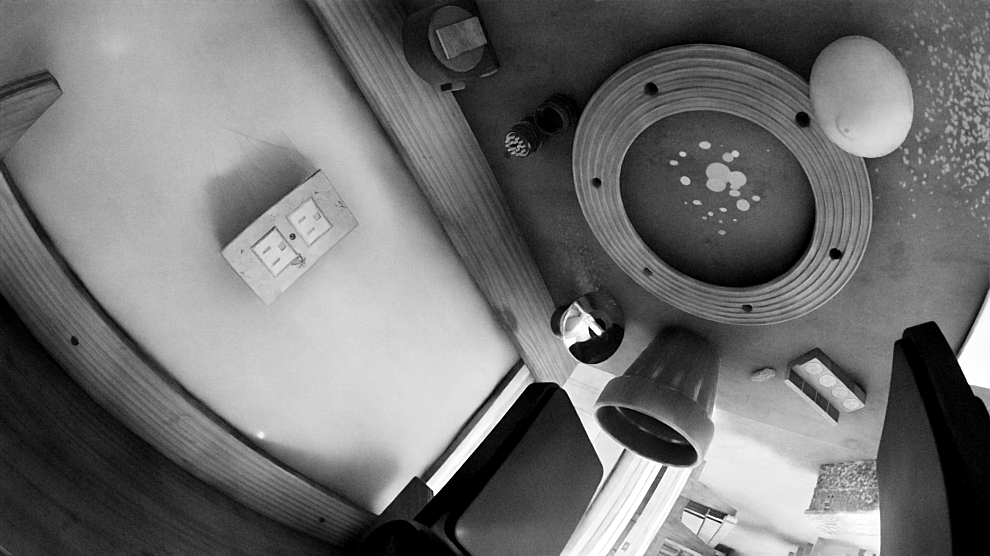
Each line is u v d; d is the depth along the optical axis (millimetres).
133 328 219
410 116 316
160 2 161
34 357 127
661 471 3139
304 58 275
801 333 250
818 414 282
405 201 386
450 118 346
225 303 278
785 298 227
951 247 91
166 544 144
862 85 73
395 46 287
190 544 166
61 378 151
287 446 337
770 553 2819
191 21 190
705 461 2358
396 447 437
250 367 302
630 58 205
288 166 295
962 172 63
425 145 334
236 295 284
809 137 141
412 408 444
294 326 328
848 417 246
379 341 397
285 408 332
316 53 281
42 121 119
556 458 65
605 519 1186
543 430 64
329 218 289
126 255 208
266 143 275
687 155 232
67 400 145
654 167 261
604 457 1351
